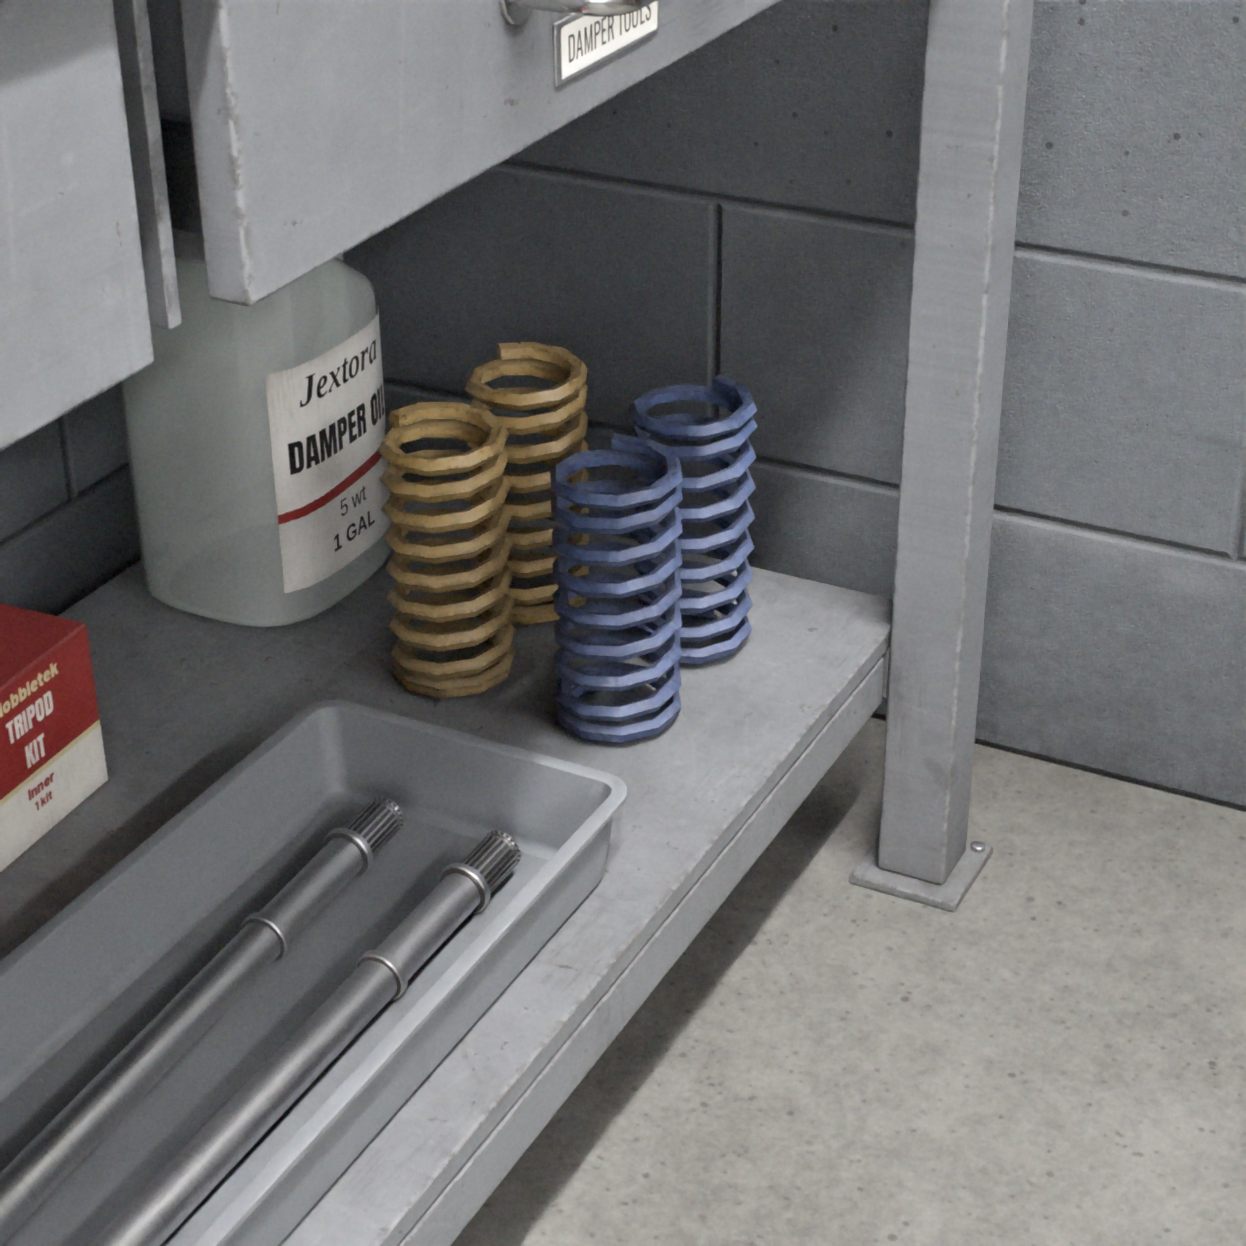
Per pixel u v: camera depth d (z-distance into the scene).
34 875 1.319
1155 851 1.677
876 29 1.579
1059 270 1.596
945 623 1.528
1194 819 1.712
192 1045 1.173
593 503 1.347
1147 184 1.540
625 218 1.738
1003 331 1.458
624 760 1.420
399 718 1.350
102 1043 1.184
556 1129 1.425
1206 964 1.563
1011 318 1.629
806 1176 1.388
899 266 1.651
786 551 1.805
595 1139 1.417
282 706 1.477
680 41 0.885
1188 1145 1.409
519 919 1.205
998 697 1.775
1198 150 1.514
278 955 1.236
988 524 1.526
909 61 1.578
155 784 1.400
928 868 1.626
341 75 0.685
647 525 1.360
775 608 1.584
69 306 0.597
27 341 0.586
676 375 1.779
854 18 1.583
